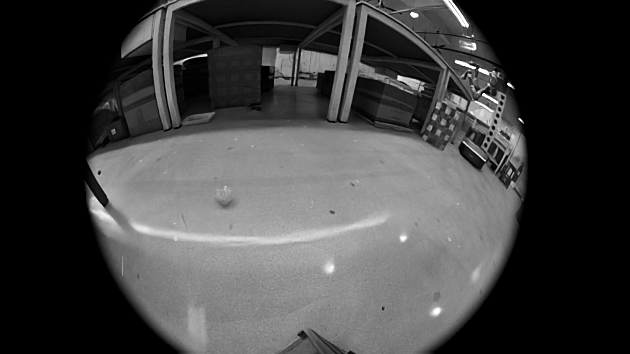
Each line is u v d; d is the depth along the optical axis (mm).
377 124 1024
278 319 152
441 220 348
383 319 145
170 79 478
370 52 1603
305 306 179
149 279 110
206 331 91
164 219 244
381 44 1081
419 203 415
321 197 404
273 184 422
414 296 170
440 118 900
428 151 874
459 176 649
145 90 437
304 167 506
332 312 170
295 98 1503
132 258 114
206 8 381
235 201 351
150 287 97
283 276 224
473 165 993
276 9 637
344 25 538
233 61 818
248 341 103
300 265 247
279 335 126
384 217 362
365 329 134
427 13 1623
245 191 384
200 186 366
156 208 257
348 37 581
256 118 858
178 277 155
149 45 282
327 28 937
